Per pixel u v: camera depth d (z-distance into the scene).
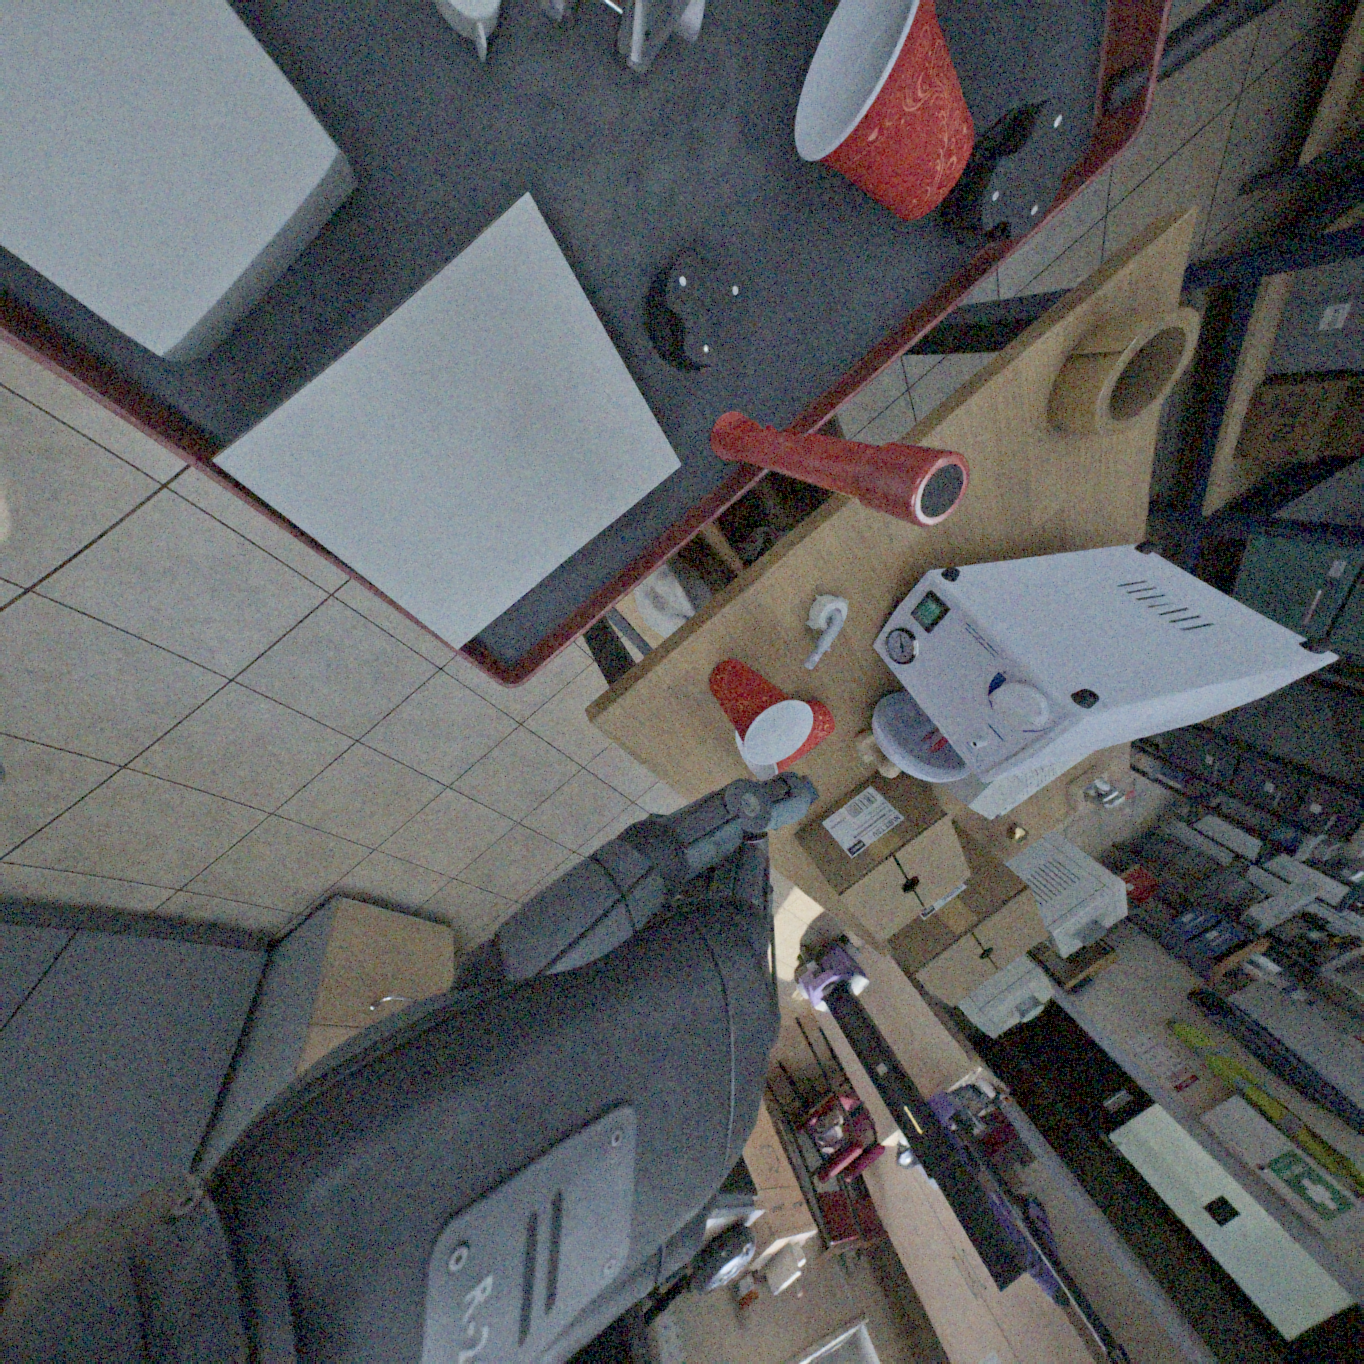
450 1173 0.092
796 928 2.944
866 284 0.429
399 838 1.532
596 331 0.328
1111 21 0.410
